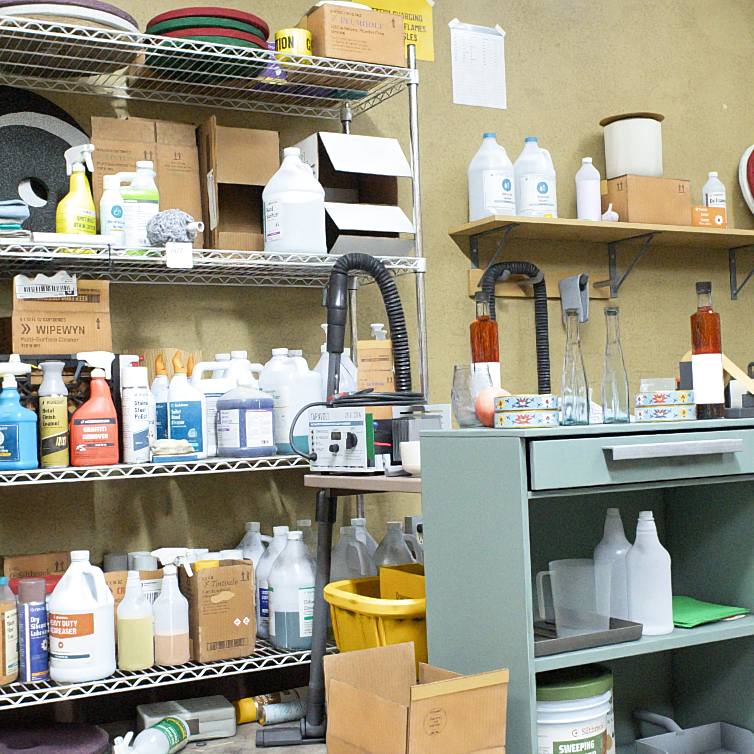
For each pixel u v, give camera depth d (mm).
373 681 2165
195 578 2838
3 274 3079
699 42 4357
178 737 2804
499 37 3905
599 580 2130
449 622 2209
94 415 2746
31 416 2649
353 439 2668
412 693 1858
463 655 2166
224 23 2908
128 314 3239
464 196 3807
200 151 3164
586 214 3844
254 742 2909
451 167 3788
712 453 2185
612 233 3881
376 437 2803
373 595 2821
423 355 3137
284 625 2932
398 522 3169
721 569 2443
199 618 2824
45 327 2809
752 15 4502
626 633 2130
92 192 3073
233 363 3114
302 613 2928
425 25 3763
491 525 2074
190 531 3296
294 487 3459
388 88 3325
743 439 2226
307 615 2932
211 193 3074
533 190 3720
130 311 3242
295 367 3129
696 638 2195
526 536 1989
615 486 2090
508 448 2021
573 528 2470
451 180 3785
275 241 3018
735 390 3413
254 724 3081
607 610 2148
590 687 2090
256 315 3427
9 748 2806
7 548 3050
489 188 3640
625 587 2282
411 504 3652
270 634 2979
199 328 3339
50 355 2796
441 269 3750
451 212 3779
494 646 2072
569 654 2051
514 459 2006
